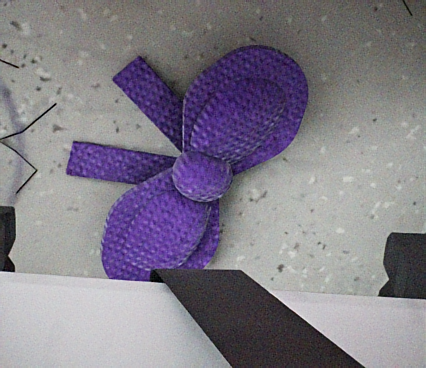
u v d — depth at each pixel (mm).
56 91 207
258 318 95
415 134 229
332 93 220
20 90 205
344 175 230
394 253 163
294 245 235
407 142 230
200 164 210
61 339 102
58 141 212
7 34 200
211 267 232
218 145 210
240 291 108
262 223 230
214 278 115
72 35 203
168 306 110
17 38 200
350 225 236
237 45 211
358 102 223
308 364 79
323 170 228
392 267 164
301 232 234
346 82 220
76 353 99
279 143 216
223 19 208
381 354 104
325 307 113
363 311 113
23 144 210
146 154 216
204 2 206
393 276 164
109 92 209
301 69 209
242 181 225
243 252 233
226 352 81
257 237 232
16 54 202
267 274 236
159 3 204
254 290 109
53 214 218
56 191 216
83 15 201
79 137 212
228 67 205
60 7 200
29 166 212
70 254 223
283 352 82
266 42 212
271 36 212
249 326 91
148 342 103
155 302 111
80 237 222
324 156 227
